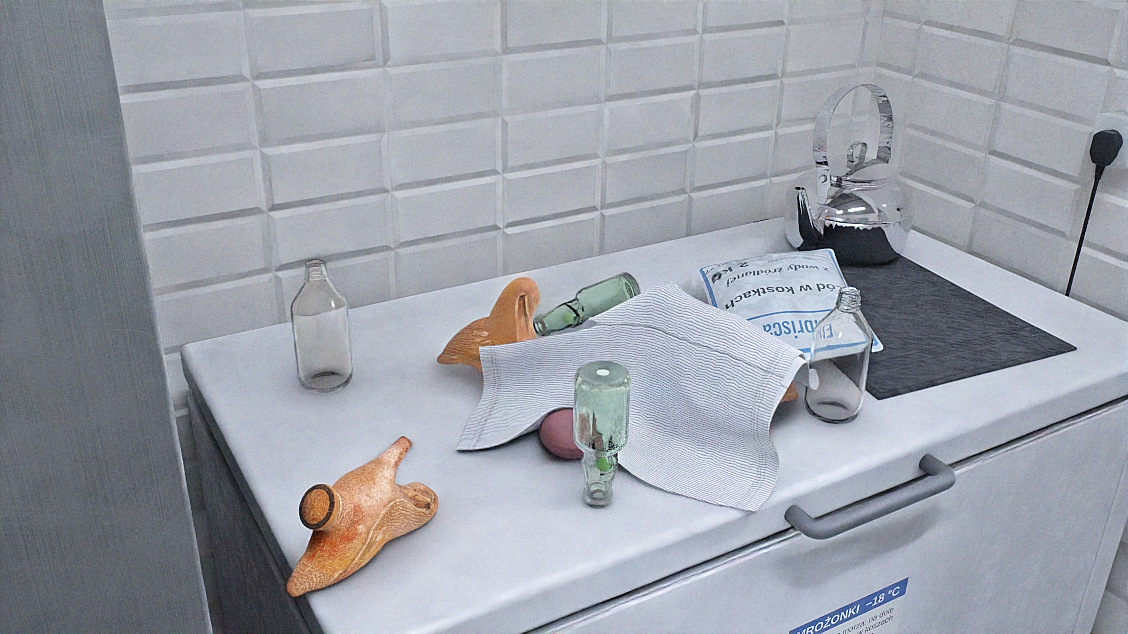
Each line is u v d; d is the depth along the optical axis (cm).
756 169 204.4
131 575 75.9
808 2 194.4
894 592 138.9
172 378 159.8
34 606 73.0
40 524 70.9
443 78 163.0
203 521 172.5
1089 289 178.6
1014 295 167.9
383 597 101.5
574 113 177.8
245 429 128.0
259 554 122.6
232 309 160.3
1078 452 149.8
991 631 158.3
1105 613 189.4
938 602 146.3
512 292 129.7
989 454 138.5
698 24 183.7
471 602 101.1
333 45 152.1
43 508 70.5
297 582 100.1
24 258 63.6
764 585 123.0
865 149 176.9
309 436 126.9
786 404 135.8
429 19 158.0
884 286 169.1
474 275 180.5
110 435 70.9
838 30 201.0
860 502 128.3
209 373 140.3
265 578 122.4
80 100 61.7
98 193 64.3
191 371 142.2
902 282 170.7
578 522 112.7
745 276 151.0
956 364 145.7
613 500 116.4
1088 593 170.9
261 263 159.8
